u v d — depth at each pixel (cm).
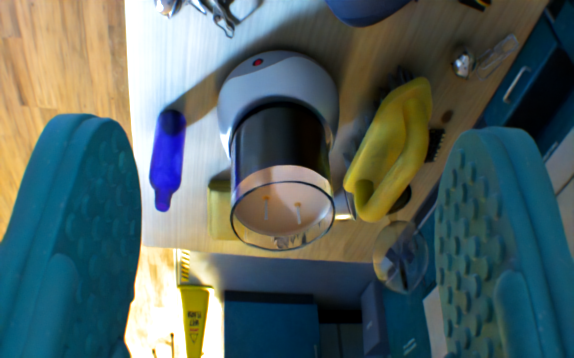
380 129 43.3
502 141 5.5
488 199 5.4
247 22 37.1
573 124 124.8
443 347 193.4
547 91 150.7
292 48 39.7
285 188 37.5
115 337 6.1
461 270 6.1
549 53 137.2
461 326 6.1
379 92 44.6
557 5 136.5
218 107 41.6
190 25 36.7
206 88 42.3
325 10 36.9
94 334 5.5
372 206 45.2
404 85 40.2
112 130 6.1
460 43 40.2
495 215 5.0
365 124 48.0
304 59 39.0
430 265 214.7
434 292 206.8
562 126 156.6
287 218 41.0
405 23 38.3
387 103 41.0
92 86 153.9
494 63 42.3
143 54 38.3
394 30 38.9
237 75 39.1
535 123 164.5
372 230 65.2
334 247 67.9
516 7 37.0
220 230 57.4
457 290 6.3
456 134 50.4
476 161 5.8
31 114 159.3
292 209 39.9
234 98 38.9
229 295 290.7
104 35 138.3
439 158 53.6
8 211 207.0
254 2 35.7
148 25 36.1
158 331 345.6
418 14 37.6
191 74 40.8
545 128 167.8
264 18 37.0
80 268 5.1
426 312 212.5
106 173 6.0
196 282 280.8
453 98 45.9
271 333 279.0
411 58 41.4
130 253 7.0
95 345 5.4
